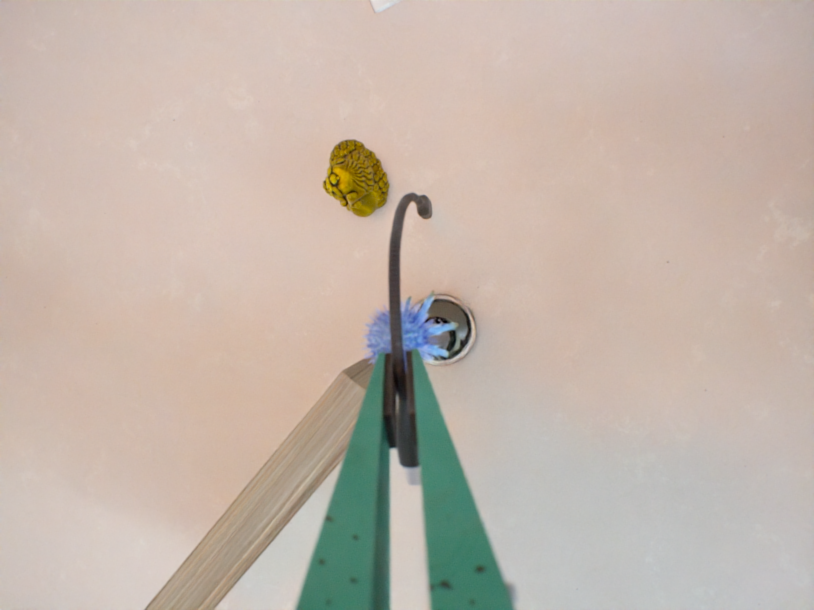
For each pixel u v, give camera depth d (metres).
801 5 0.248
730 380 0.267
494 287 0.282
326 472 0.193
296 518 0.311
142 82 0.302
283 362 0.304
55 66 0.310
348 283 0.294
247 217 0.300
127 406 0.322
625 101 0.264
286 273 0.299
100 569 0.335
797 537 0.269
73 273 0.320
